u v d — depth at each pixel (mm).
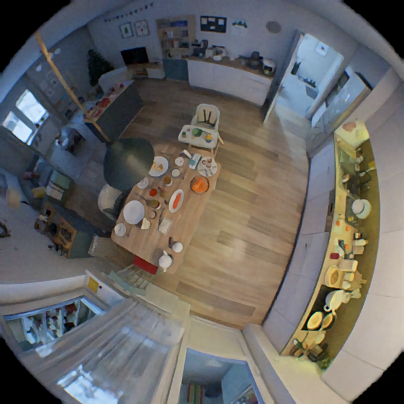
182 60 2408
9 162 1317
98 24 1100
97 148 2602
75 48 1388
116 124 2282
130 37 1904
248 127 2723
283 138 2690
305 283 1449
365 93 794
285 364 828
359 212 1246
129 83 1989
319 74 2972
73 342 464
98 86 3290
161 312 1368
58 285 835
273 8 742
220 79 2484
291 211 2331
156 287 1869
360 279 985
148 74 2901
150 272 1643
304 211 2284
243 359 1102
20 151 1580
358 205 1297
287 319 1373
